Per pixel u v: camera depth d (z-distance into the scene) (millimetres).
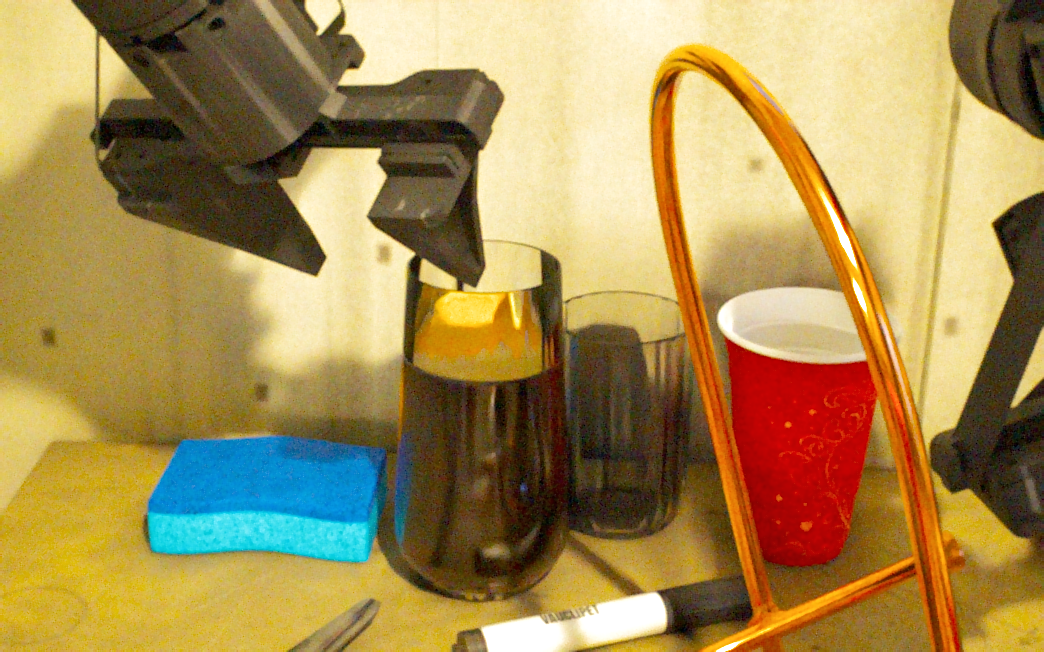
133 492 808
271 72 548
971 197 790
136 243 820
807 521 739
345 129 576
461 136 546
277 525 749
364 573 741
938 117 777
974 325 814
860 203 794
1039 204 551
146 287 829
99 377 849
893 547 769
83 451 847
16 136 803
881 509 802
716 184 794
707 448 847
